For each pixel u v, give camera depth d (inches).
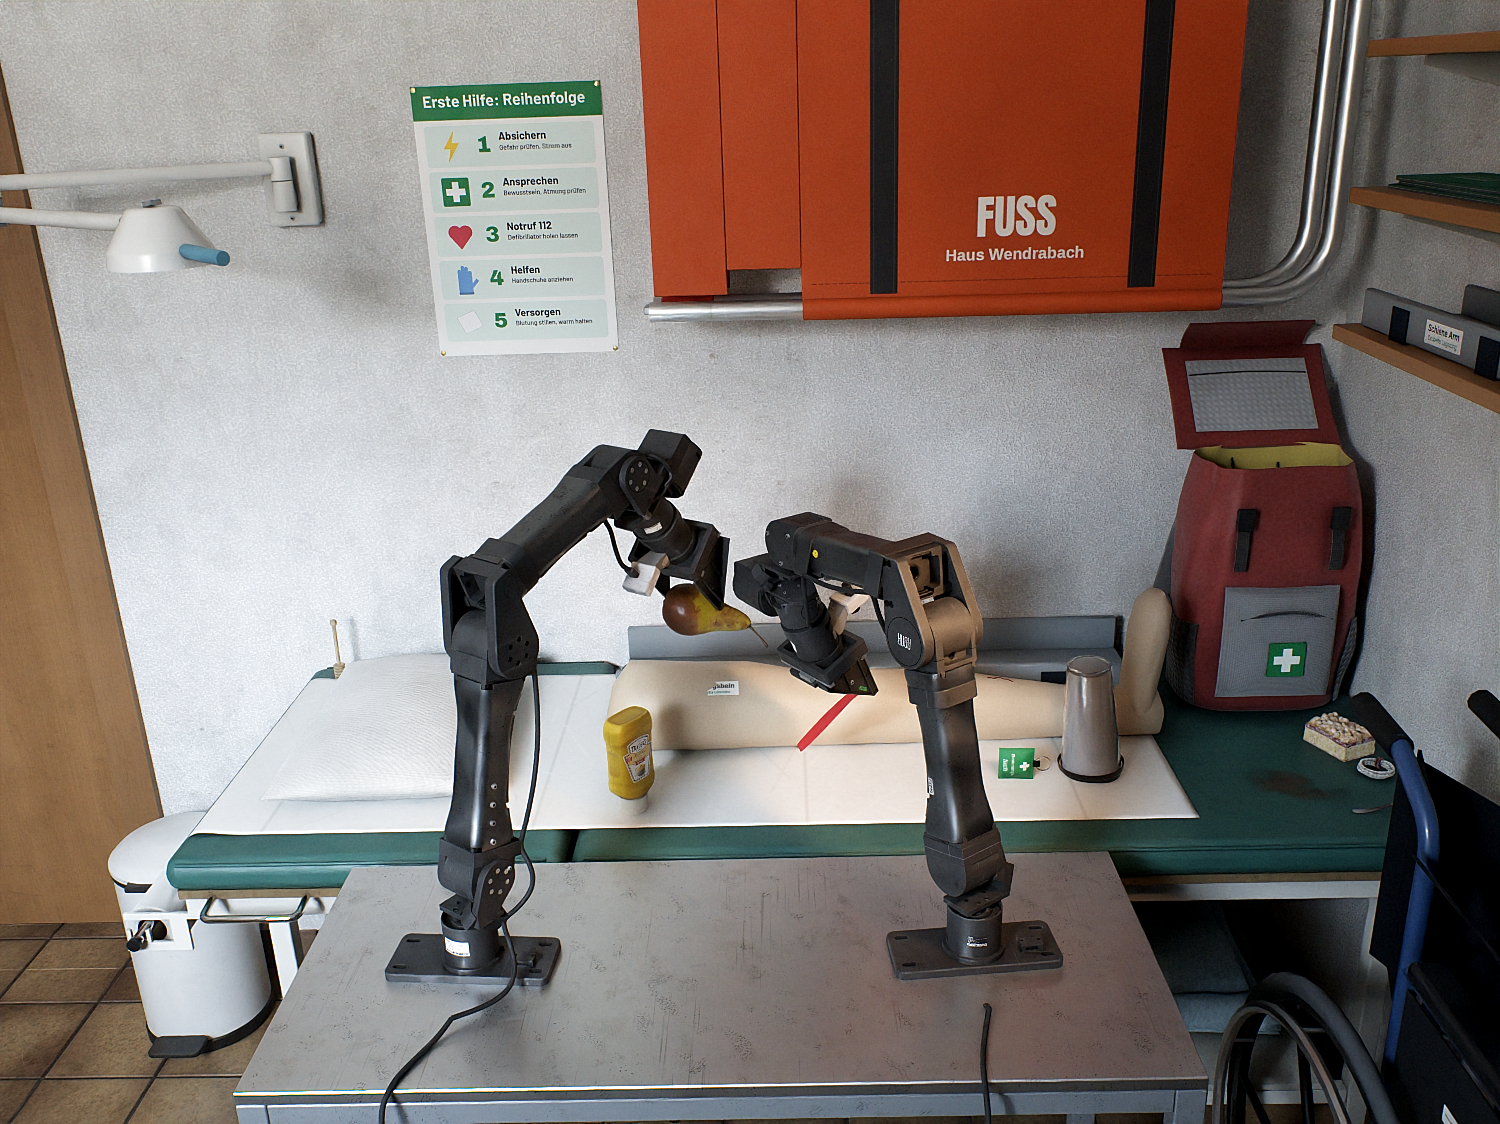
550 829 70.35
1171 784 72.48
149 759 95.04
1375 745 75.95
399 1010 55.27
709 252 74.79
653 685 75.68
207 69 78.73
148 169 75.28
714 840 68.77
